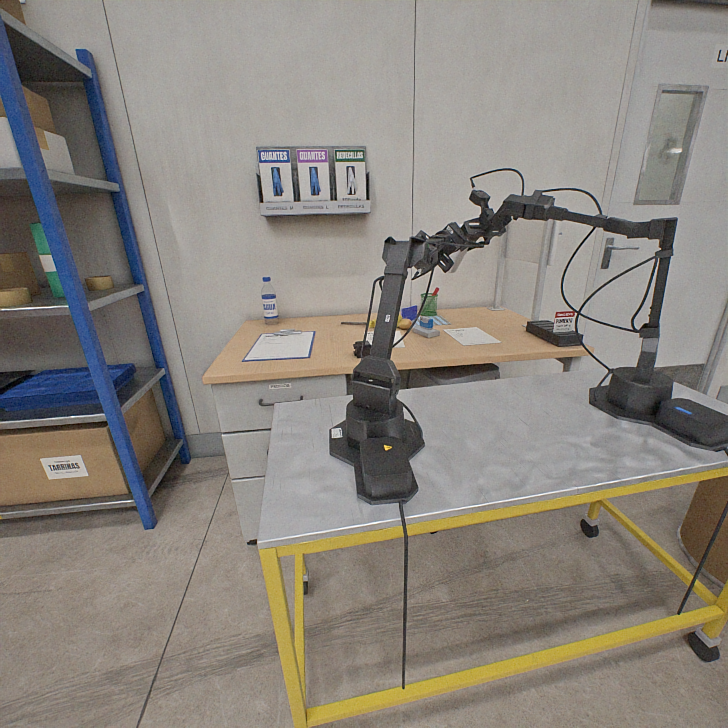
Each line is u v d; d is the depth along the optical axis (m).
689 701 0.899
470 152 1.576
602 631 1.067
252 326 1.594
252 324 1.627
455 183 1.614
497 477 0.660
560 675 0.966
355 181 1.475
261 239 1.594
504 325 1.500
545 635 1.063
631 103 1.582
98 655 1.040
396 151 1.537
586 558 1.303
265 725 0.884
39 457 1.350
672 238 0.741
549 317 1.921
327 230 1.617
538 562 1.295
